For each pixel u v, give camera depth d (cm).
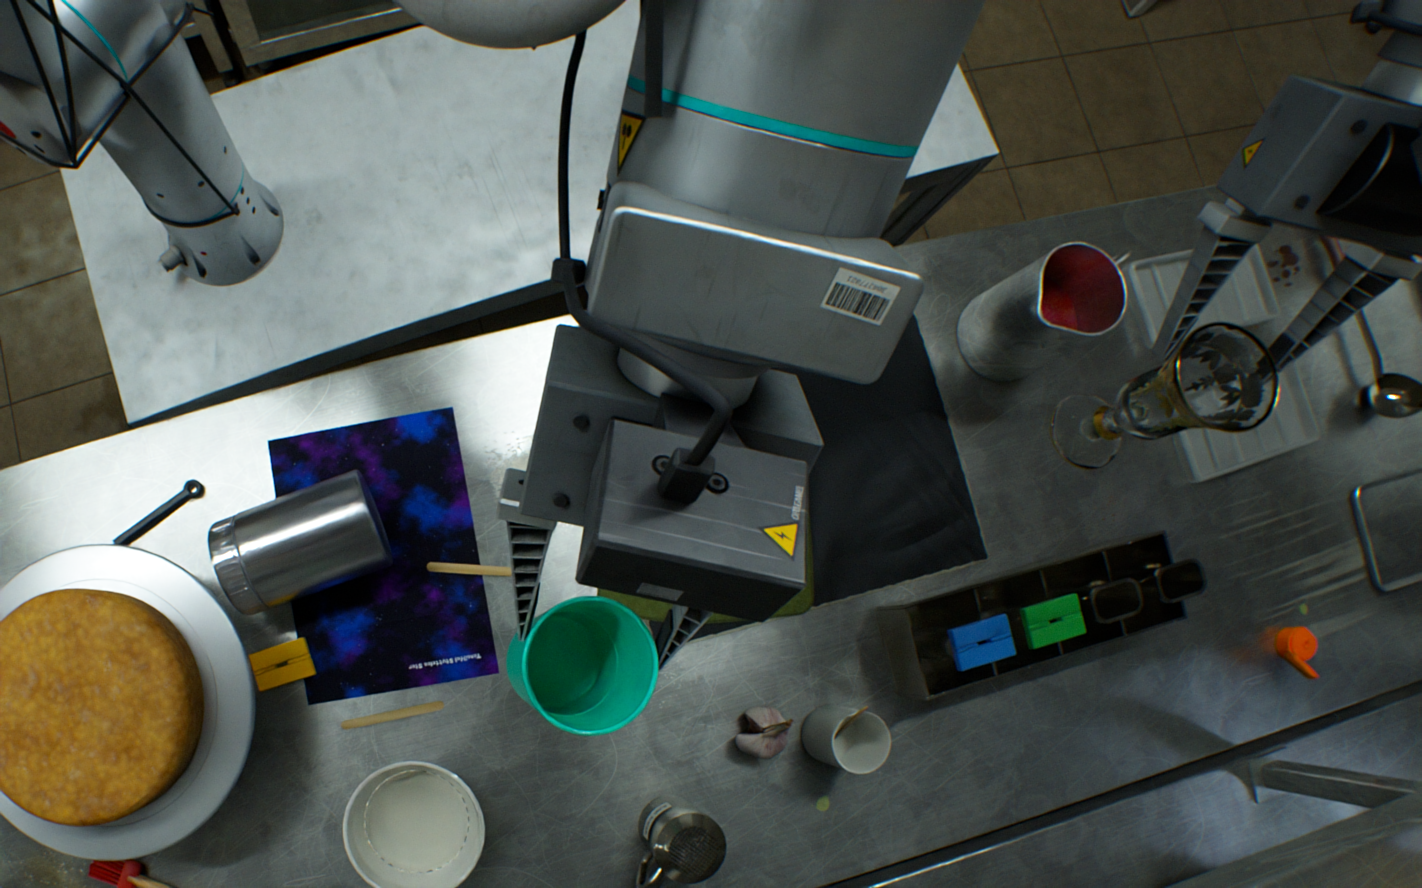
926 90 18.2
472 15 18.1
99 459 78.4
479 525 78.0
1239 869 35.6
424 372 78.7
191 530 78.0
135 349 90.6
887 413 78.4
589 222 91.1
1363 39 174.5
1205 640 77.2
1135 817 76.3
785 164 19.1
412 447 78.3
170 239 90.2
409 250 91.0
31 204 172.6
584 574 22.8
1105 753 76.7
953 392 78.6
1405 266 35.5
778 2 16.7
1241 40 174.4
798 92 17.8
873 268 19.1
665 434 22.2
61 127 52.7
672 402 26.0
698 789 76.7
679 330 21.4
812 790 76.6
